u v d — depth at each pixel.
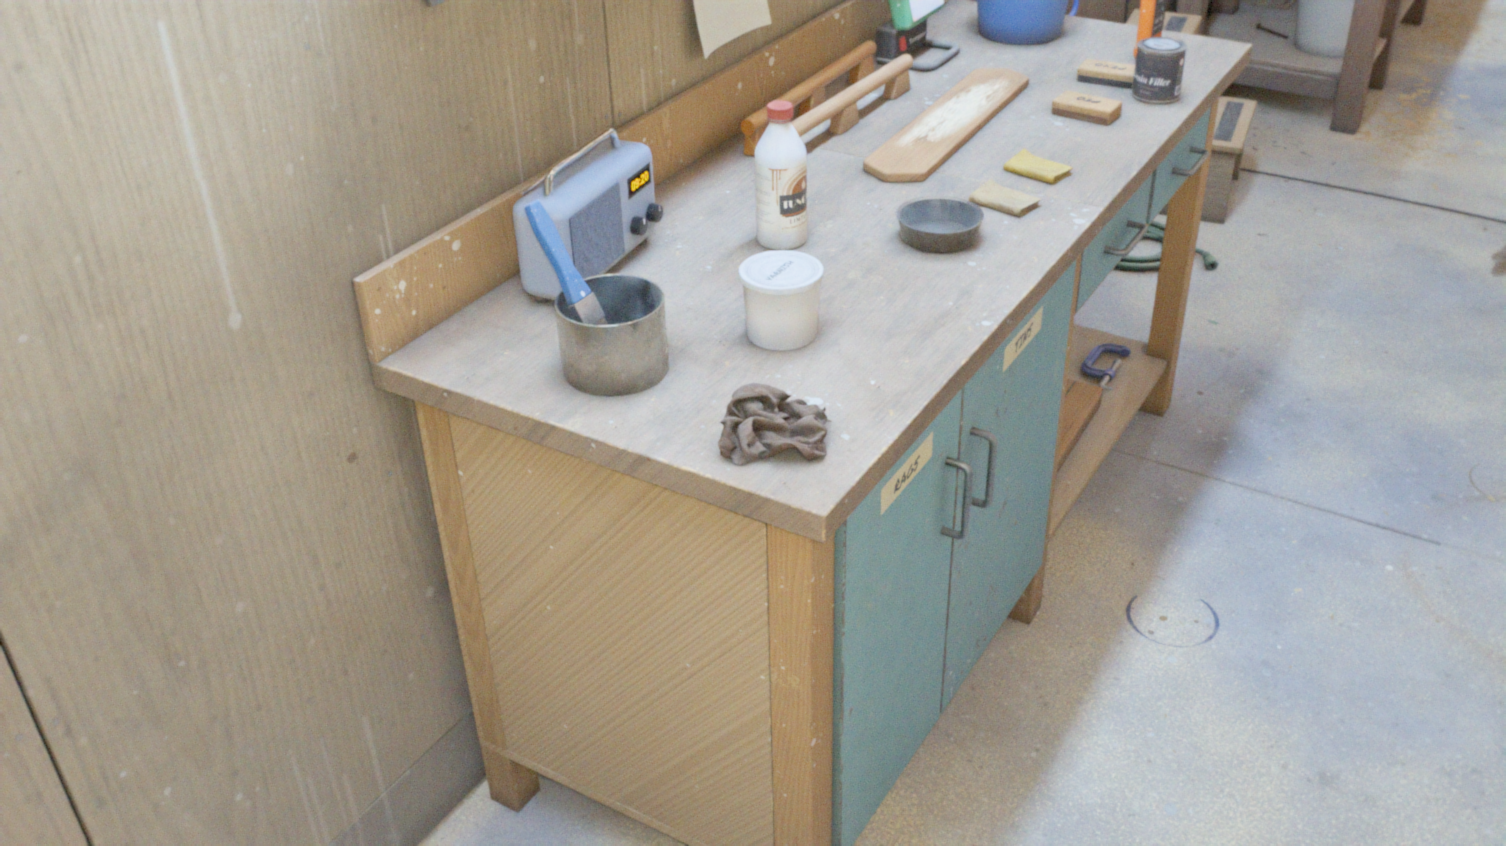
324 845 2.001
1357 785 2.276
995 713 2.437
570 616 1.920
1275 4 5.173
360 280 1.738
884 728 1.987
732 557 1.684
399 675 2.049
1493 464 3.023
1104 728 2.400
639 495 1.718
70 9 1.321
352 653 1.943
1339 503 2.919
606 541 1.796
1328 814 2.227
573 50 2.008
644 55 2.163
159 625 1.625
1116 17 4.232
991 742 2.380
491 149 1.913
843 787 1.901
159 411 1.544
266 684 1.809
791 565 1.636
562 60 1.993
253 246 1.597
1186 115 2.466
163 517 1.589
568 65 2.008
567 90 2.022
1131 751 2.354
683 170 2.303
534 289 1.901
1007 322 1.882
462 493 1.912
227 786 1.795
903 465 1.761
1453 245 3.915
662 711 1.916
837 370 1.762
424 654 2.089
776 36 2.497
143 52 1.403
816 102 2.484
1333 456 3.063
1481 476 2.987
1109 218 2.191
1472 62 5.193
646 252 2.053
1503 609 2.627
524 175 1.990
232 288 1.587
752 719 1.819
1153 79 2.489
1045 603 2.677
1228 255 3.886
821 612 1.688
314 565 1.829
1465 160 4.419
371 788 2.062
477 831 2.242
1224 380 3.337
